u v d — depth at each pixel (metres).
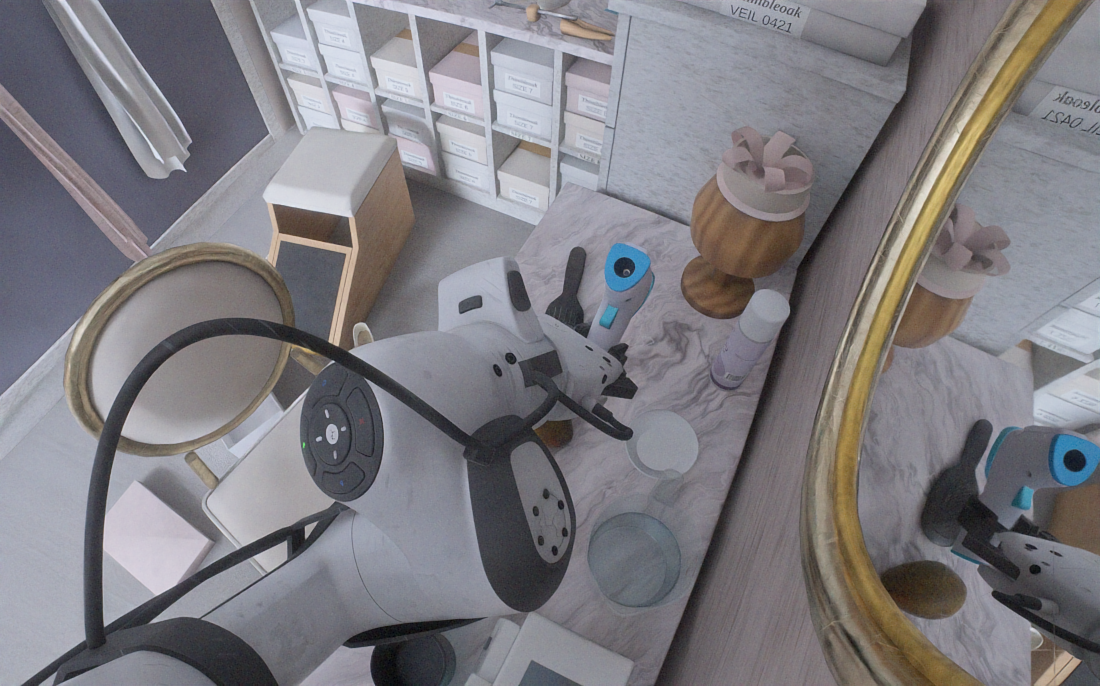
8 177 1.218
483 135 1.684
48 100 1.230
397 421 0.259
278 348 0.975
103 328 0.692
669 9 0.666
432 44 1.523
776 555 0.476
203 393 0.866
